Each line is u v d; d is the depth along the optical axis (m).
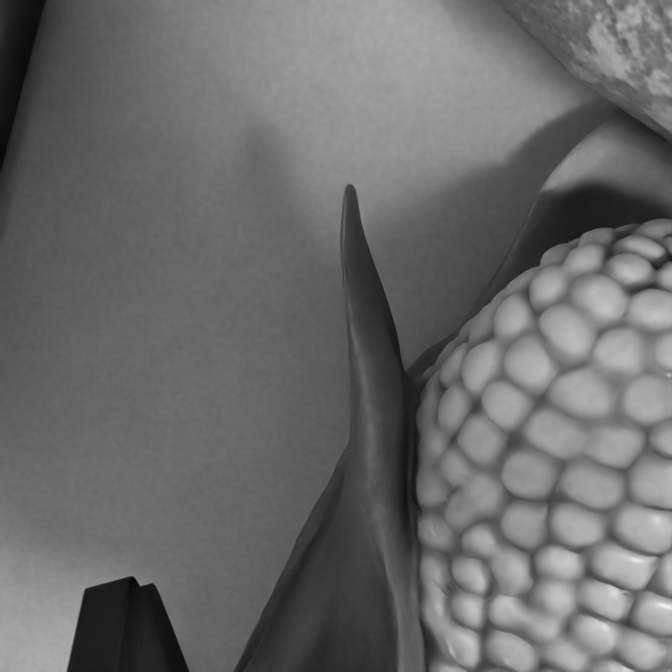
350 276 0.158
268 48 0.192
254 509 0.222
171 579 0.231
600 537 0.153
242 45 0.193
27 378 0.221
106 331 0.215
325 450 0.216
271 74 0.194
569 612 0.154
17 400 0.223
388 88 0.191
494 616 0.156
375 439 0.155
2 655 0.245
